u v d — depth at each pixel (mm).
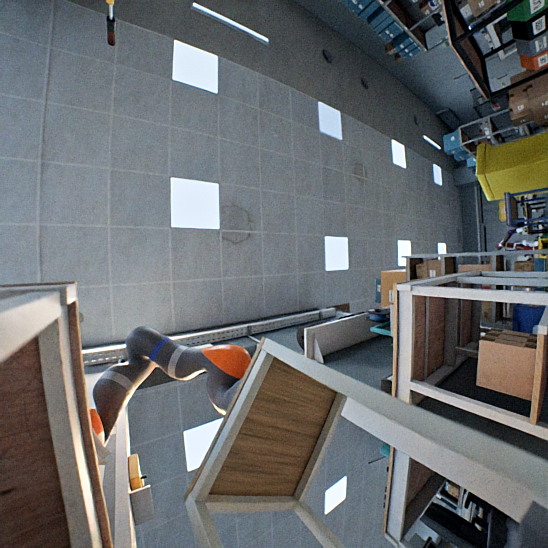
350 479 4296
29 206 1874
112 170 2247
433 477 1444
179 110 2608
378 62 4975
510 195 2903
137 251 2380
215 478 462
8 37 1736
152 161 2457
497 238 6860
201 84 2739
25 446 341
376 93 4878
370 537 4830
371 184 4631
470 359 1548
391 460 1126
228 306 2931
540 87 2327
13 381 338
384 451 1206
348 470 4250
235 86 3002
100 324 2183
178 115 2603
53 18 1902
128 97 2308
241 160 3047
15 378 340
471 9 3203
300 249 3577
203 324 2755
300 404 628
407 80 5498
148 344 912
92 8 2071
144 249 2417
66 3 1951
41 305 253
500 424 876
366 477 4607
